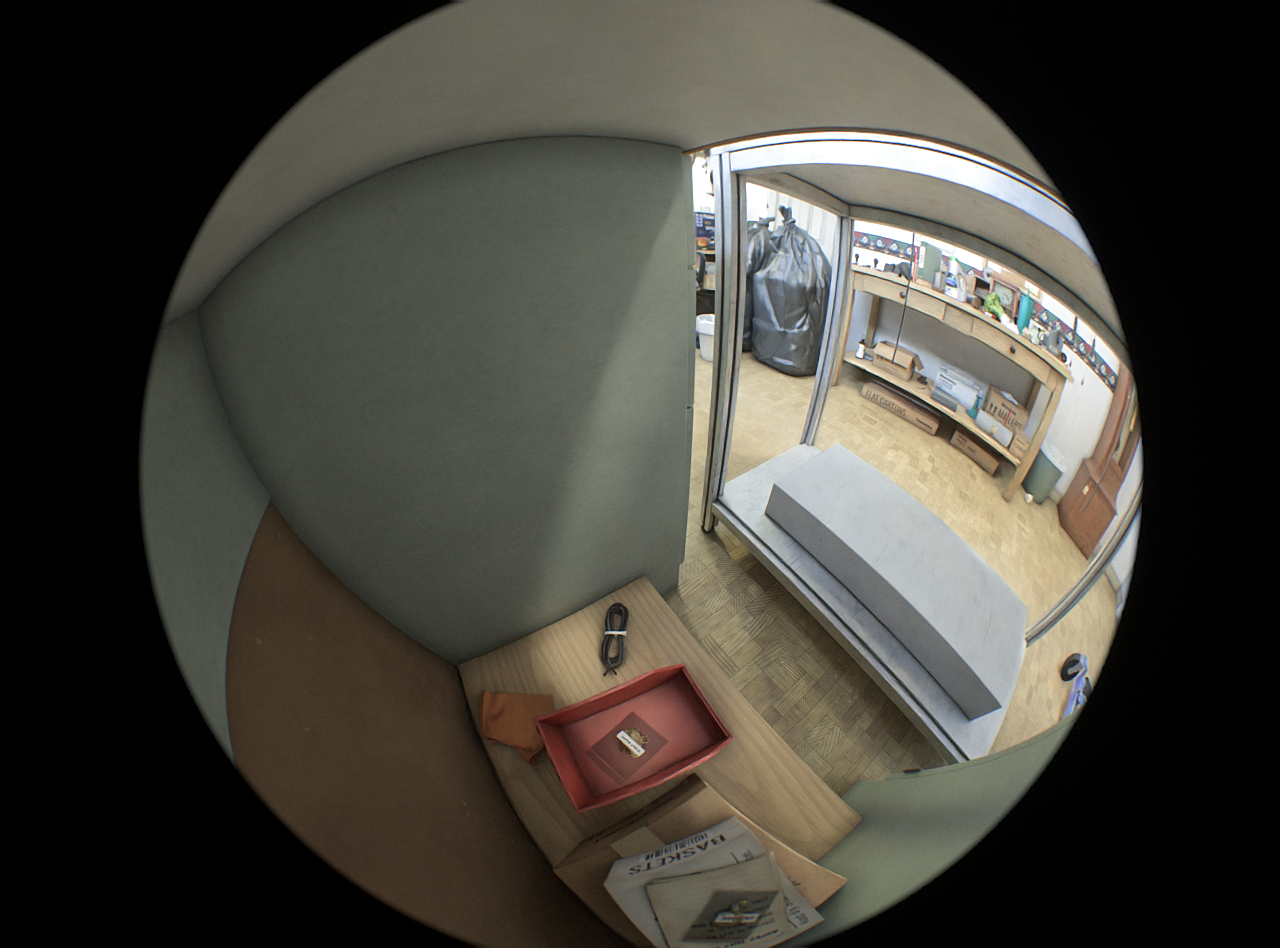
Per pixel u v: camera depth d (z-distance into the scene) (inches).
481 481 12.42
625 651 19.58
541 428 12.80
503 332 9.75
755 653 23.40
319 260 4.26
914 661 14.55
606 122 5.58
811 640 23.33
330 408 7.03
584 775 12.43
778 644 23.69
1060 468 18.54
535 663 18.81
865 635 17.64
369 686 7.83
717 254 17.08
